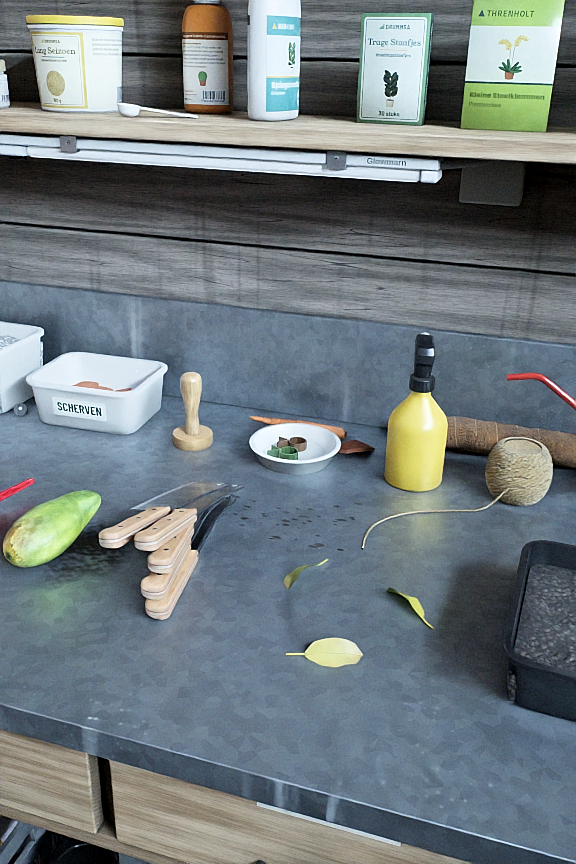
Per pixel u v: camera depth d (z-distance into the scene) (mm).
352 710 747
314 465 1151
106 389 1365
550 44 935
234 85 1181
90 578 923
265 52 996
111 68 1094
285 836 742
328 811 670
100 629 843
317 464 1152
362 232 1209
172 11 1167
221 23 1082
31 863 1289
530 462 1057
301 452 1212
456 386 1242
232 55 1114
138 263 1342
